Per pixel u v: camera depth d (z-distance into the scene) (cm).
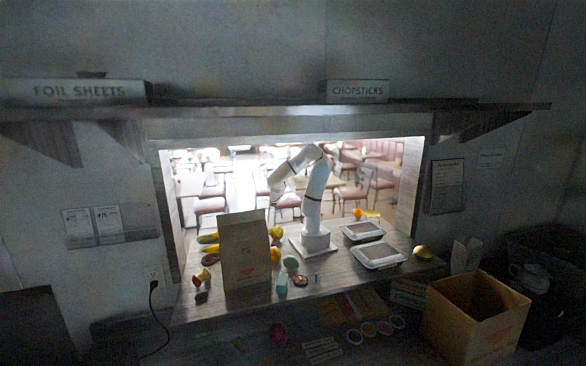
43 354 94.4
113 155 82.2
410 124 110.8
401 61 100.9
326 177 98.1
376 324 101.5
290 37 86.8
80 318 94.7
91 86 59.4
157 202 90.0
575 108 137.7
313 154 105.9
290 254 116.1
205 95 84.6
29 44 68.8
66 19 69.4
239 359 88.1
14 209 78.9
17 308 87.2
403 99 104.9
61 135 73.5
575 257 144.9
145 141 83.2
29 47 69.0
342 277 99.8
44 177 78.6
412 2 95.2
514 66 117.6
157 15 74.8
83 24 70.7
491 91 118.1
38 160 76.9
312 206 102.3
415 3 95.7
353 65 95.9
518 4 108.5
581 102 137.7
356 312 105.7
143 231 91.5
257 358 88.4
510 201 145.1
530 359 86.6
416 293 107.2
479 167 130.1
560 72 126.9
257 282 97.0
